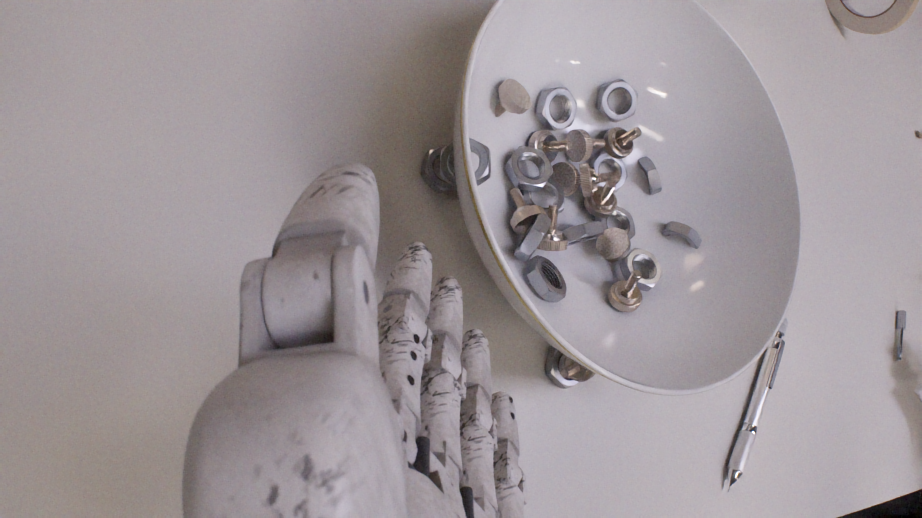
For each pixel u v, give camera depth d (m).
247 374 0.058
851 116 0.575
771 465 0.424
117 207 0.255
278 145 0.296
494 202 0.323
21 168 0.237
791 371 0.451
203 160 0.277
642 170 0.383
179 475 0.248
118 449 0.238
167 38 0.277
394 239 0.316
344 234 0.077
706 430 0.396
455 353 0.179
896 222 0.587
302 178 0.299
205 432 0.052
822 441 0.459
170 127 0.272
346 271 0.068
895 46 0.686
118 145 0.259
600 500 0.347
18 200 0.234
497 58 0.306
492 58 0.301
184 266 0.266
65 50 0.253
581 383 0.355
